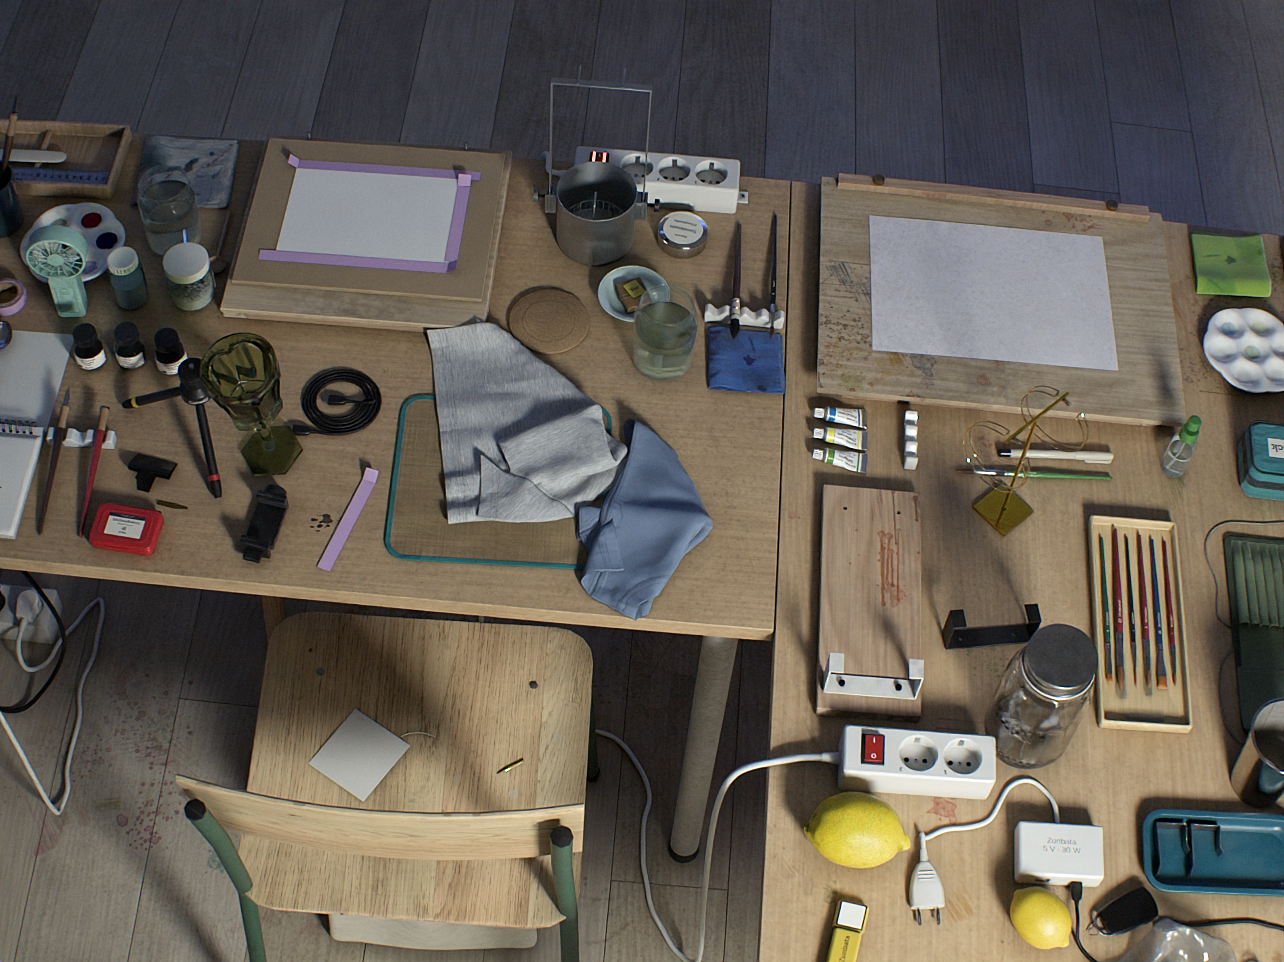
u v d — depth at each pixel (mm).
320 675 2295
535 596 2038
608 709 2791
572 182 2286
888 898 1861
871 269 2270
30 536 2054
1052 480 2146
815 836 1848
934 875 1860
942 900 1848
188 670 2797
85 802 2670
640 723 2780
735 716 2792
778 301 2273
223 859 1988
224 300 2211
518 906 2141
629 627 2045
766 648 2856
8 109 3423
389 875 2155
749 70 3532
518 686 2298
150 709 2758
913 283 2261
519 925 2130
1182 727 1959
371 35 3551
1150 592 2064
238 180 2352
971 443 2023
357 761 2229
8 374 2174
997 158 3434
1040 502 2129
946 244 2298
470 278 2233
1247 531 2118
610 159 2334
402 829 1851
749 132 3441
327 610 2863
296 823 1877
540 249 2304
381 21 3573
